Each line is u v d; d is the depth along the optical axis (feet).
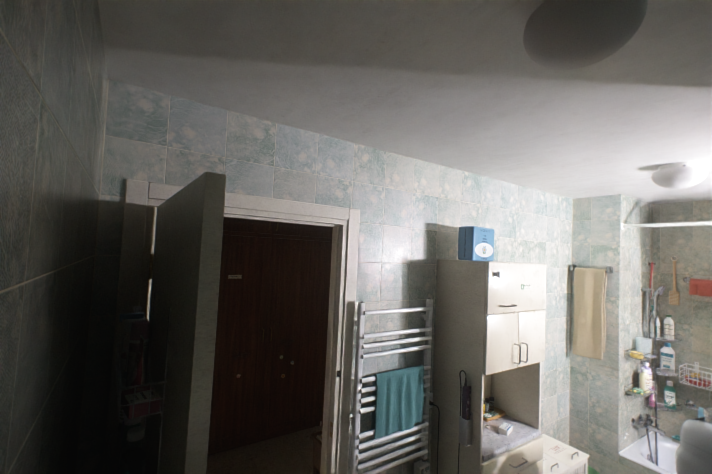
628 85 3.552
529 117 4.426
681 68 3.221
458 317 6.313
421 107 4.266
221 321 10.405
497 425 6.846
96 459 3.849
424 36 2.894
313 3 2.573
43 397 1.729
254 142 4.837
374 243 5.981
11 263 1.079
